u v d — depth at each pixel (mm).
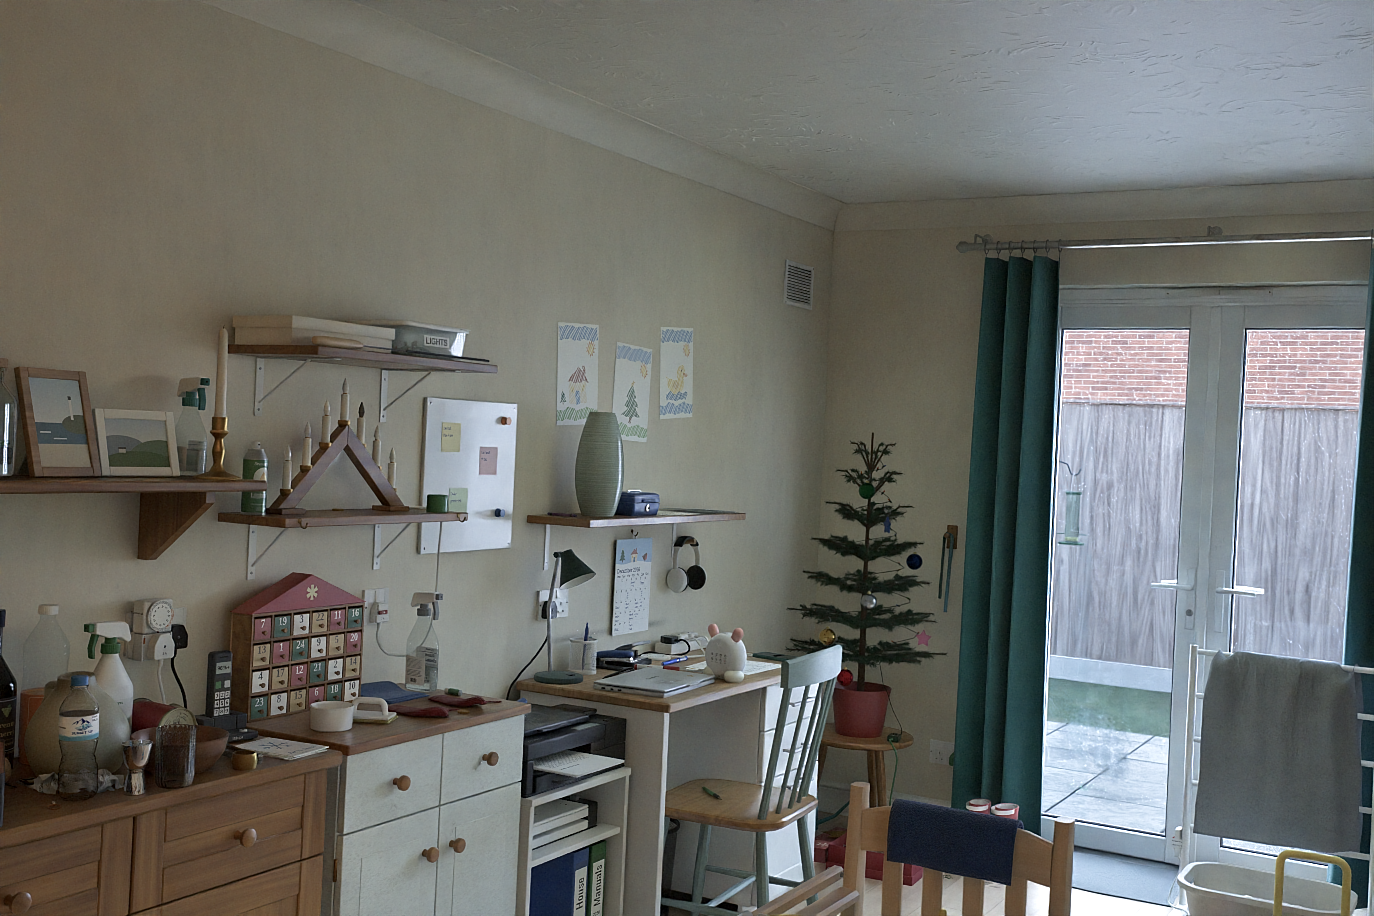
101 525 2854
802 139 4495
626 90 3968
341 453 3418
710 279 4915
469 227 3791
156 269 2939
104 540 2861
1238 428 5101
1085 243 5111
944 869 2218
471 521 3834
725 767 4362
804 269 5530
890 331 5635
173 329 2982
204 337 3052
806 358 5599
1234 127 4090
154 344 2943
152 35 2907
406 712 3222
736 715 4346
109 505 2867
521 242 3988
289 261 3249
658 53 3573
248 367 3159
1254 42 3266
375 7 3300
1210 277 5048
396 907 3061
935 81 3722
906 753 5579
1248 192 4951
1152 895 4828
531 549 4093
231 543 3141
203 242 3039
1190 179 4862
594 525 3978
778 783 4398
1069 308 5400
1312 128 4066
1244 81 3599
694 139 4569
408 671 3531
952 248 5515
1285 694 4476
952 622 5494
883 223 5648
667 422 4712
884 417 5643
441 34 3497
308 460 3205
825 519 5762
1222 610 5110
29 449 2575
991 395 5290
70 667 2809
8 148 2648
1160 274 5131
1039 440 5201
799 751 4426
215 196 3061
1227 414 5118
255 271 3165
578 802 3792
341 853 2915
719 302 4977
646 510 4299
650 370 4601
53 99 2723
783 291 5400
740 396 5142
